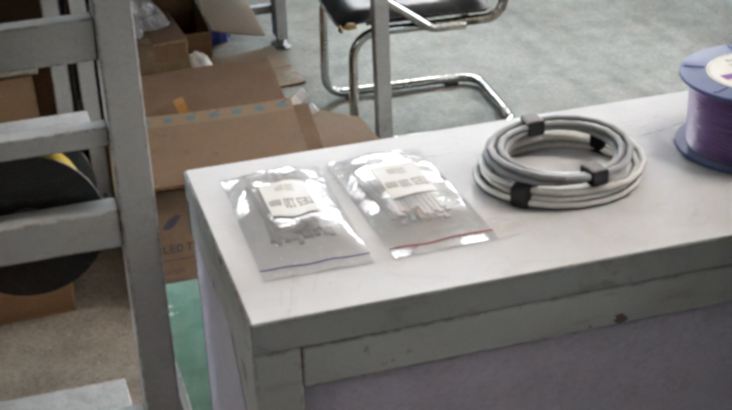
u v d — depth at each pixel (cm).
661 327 126.1
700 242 119.6
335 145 345.6
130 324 336.3
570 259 117.5
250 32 423.2
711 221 122.4
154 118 336.5
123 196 132.6
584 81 459.9
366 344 114.3
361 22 398.0
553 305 118.1
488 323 117.0
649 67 468.5
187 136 330.1
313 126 340.0
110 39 125.6
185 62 381.9
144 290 137.5
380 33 368.7
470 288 114.8
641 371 127.7
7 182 133.5
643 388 128.6
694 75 132.5
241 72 374.7
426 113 441.7
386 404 120.9
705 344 128.5
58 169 134.4
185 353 180.5
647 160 133.8
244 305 112.9
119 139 130.0
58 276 139.3
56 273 139.1
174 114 338.0
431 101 450.1
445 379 121.6
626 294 119.9
